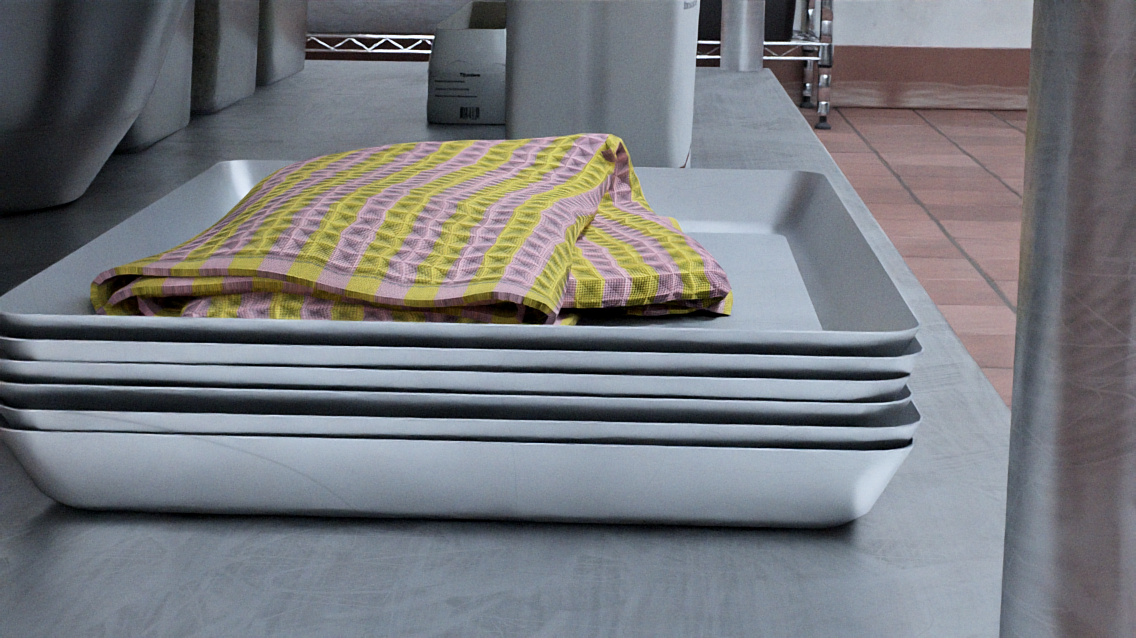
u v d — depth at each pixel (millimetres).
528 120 982
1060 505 405
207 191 825
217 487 564
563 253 651
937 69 4508
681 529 566
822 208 815
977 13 4493
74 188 1118
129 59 1082
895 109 4515
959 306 2326
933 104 4522
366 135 1478
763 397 548
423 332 548
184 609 497
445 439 554
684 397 550
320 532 559
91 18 1042
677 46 974
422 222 654
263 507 568
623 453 552
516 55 978
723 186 864
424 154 765
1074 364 399
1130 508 399
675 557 542
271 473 560
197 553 539
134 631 482
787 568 535
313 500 565
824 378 548
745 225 859
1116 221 391
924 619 498
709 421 552
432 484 560
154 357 551
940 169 3514
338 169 737
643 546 551
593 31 972
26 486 598
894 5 4496
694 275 676
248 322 548
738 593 515
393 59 4546
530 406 551
